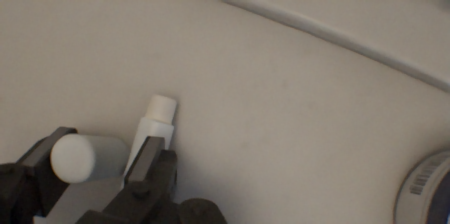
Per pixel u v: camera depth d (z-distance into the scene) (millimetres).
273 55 187
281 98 185
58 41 190
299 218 180
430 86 183
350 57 186
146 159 139
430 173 157
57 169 135
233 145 183
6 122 187
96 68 188
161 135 168
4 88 189
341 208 179
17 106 188
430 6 173
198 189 182
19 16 192
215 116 185
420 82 184
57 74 189
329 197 180
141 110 186
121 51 189
